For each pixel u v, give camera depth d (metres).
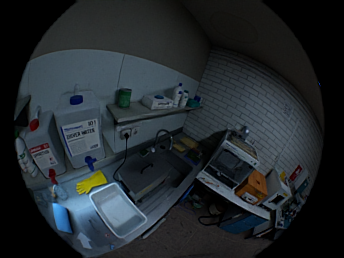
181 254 0.458
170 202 0.623
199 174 1.019
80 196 0.366
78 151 0.265
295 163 0.460
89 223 0.197
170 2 0.292
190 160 1.128
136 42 0.422
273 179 0.622
